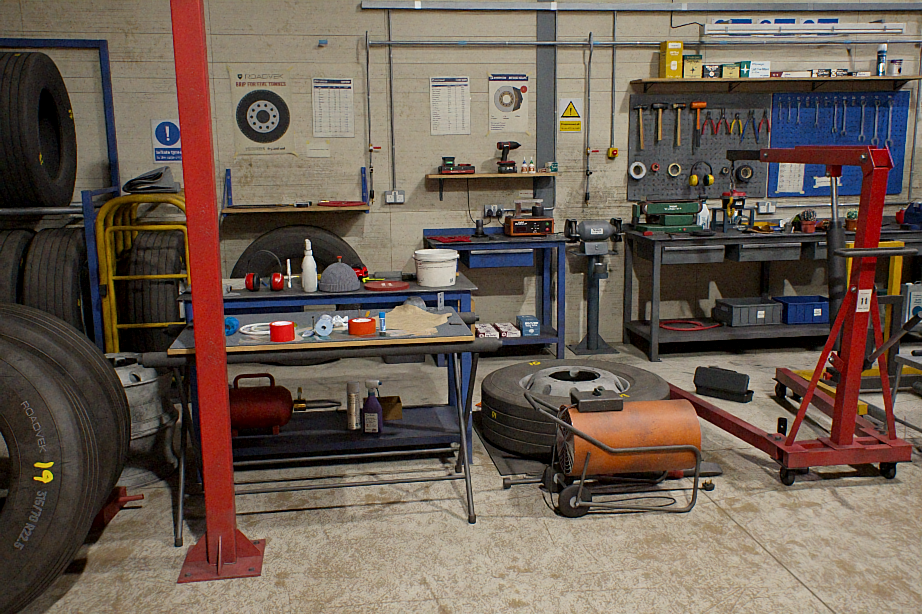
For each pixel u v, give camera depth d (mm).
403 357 6519
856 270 3931
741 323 6771
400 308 4112
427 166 6663
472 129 6665
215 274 3226
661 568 3371
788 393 5651
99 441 3161
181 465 3747
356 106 6509
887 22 7005
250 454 4293
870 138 7127
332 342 3529
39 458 2866
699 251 6392
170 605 3153
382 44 6420
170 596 3215
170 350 3438
